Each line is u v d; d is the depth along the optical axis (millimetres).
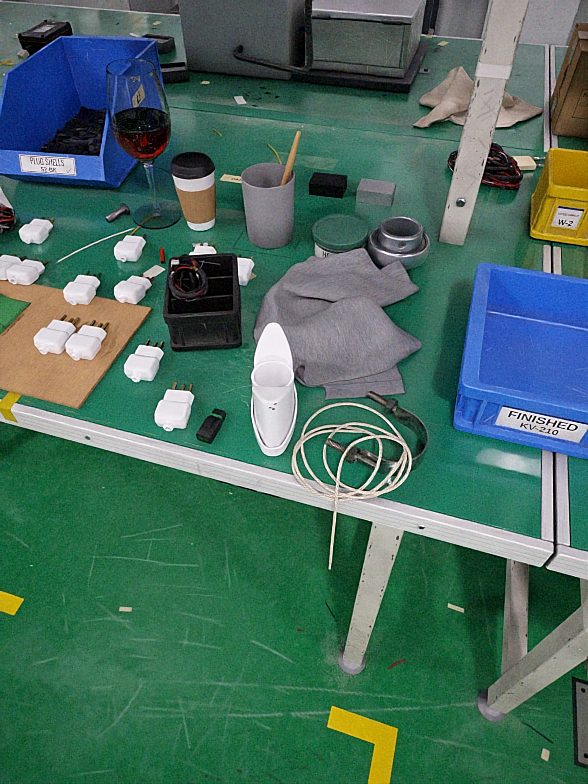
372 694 1129
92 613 1245
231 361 660
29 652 1190
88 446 1561
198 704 1120
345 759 1054
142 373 628
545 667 831
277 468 556
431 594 1267
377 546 704
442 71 1313
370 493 521
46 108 1021
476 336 575
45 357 660
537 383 620
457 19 3164
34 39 1387
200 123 1128
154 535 1373
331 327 648
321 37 1219
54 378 637
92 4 3206
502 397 525
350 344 653
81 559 1333
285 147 1049
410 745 1068
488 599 1257
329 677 1151
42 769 1048
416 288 732
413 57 1315
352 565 1315
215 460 563
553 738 1074
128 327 695
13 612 1248
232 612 1244
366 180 914
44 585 1290
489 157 943
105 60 1060
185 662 1174
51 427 613
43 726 1096
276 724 1095
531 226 831
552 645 802
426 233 842
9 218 850
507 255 801
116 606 1255
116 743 1076
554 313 677
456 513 519
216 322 633
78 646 1198
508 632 1049
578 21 3005
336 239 761
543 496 530
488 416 560
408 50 1200
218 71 1313
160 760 1056
